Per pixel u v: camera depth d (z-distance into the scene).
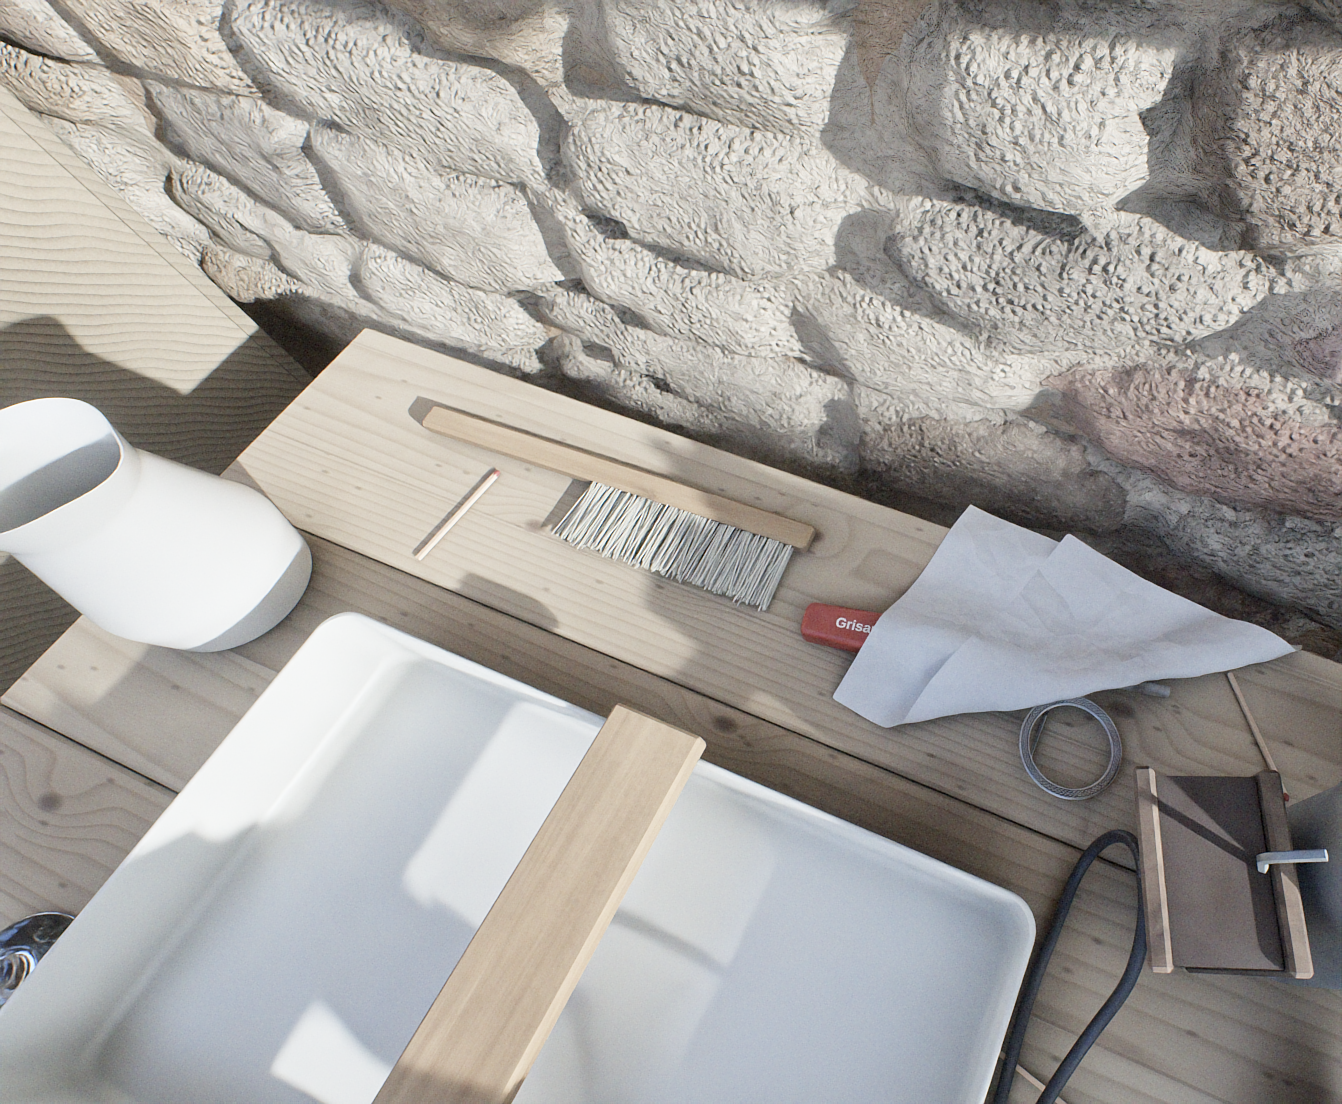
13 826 0.510
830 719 0.539
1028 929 0.415
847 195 0.473
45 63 0.682
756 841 0.498
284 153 0.636
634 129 0.489
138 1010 0.457
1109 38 0.339
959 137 0.393
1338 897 0.331
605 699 0.547
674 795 0.438
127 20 0.561
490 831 0.502
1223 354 0.471
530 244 0.623
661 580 0.590
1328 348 0.412
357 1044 0.449
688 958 0.468
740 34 0.396
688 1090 0.437
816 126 0.446
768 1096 0.436
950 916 0.477
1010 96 0.363
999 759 0.526
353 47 0.506
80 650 0.567
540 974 0.392
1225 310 0.435
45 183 0.654
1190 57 0.335
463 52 0.472
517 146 0.535
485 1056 0.376
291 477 0.635
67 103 0.700
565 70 0.484
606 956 0.469
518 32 0.454
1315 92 0.314
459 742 0.529
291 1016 0.455
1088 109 0.350
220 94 0.619
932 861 0.430
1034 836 0.503
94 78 0.696
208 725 0.540
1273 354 0.454
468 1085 0.371
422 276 0.735
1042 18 0.346
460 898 0.484
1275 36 0.312
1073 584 0.584
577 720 0.512
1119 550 0.709
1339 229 0.363
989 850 0.499
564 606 0.580
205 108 0.647
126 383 0.752
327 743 0.528
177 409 0.800
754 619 0.575
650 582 0.589
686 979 0.463
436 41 0.479
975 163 0.399
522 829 0.503
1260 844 0.352
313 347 1.053
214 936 0.475
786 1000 0.457
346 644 0.518
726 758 0.527
